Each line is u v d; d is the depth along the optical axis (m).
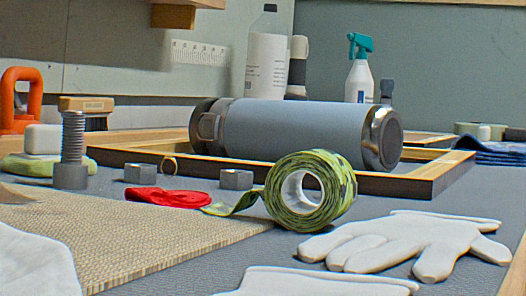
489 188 0.951
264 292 0.378
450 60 2.291
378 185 0.833
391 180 0.830
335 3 2.405
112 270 0.418
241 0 2.050
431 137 1.671
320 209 0.599
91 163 0.826
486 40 2.268
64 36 1.355
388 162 0.967
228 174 0.812
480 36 2.274
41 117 1.330
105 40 1.475
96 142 1.065
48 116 1.348
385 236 0.548
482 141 1.547
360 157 0.954
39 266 0.341
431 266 0.466
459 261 0.522
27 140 0.792
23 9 1.249
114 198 0.693
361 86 2.205
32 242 0.376
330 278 0.429
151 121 1.680
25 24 1.255
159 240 0.509
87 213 0.581
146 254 0.464
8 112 1.054
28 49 1.264
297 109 1.012
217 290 0.413
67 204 0.611
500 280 0.478
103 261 0.436
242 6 2.057
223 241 0.525
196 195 0.690
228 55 1.986
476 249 0.535
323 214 0.598
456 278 0.472
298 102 1.028
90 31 1.428
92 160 0.832
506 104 2.233
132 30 1.563
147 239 0.508
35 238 0.382
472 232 0.580
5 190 0.638
